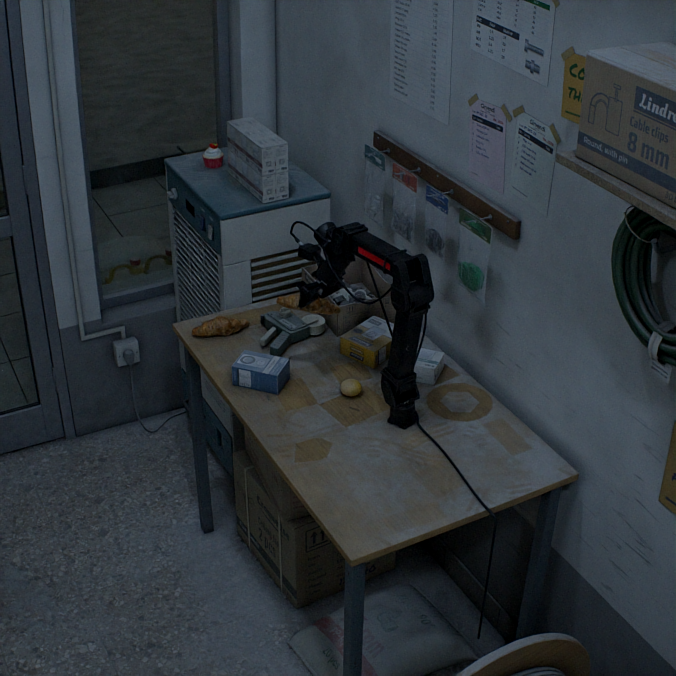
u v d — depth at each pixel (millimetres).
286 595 3079
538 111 2212
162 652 2881
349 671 2387
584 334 2270
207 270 3184
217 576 3157
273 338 2881
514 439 2491
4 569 3148
